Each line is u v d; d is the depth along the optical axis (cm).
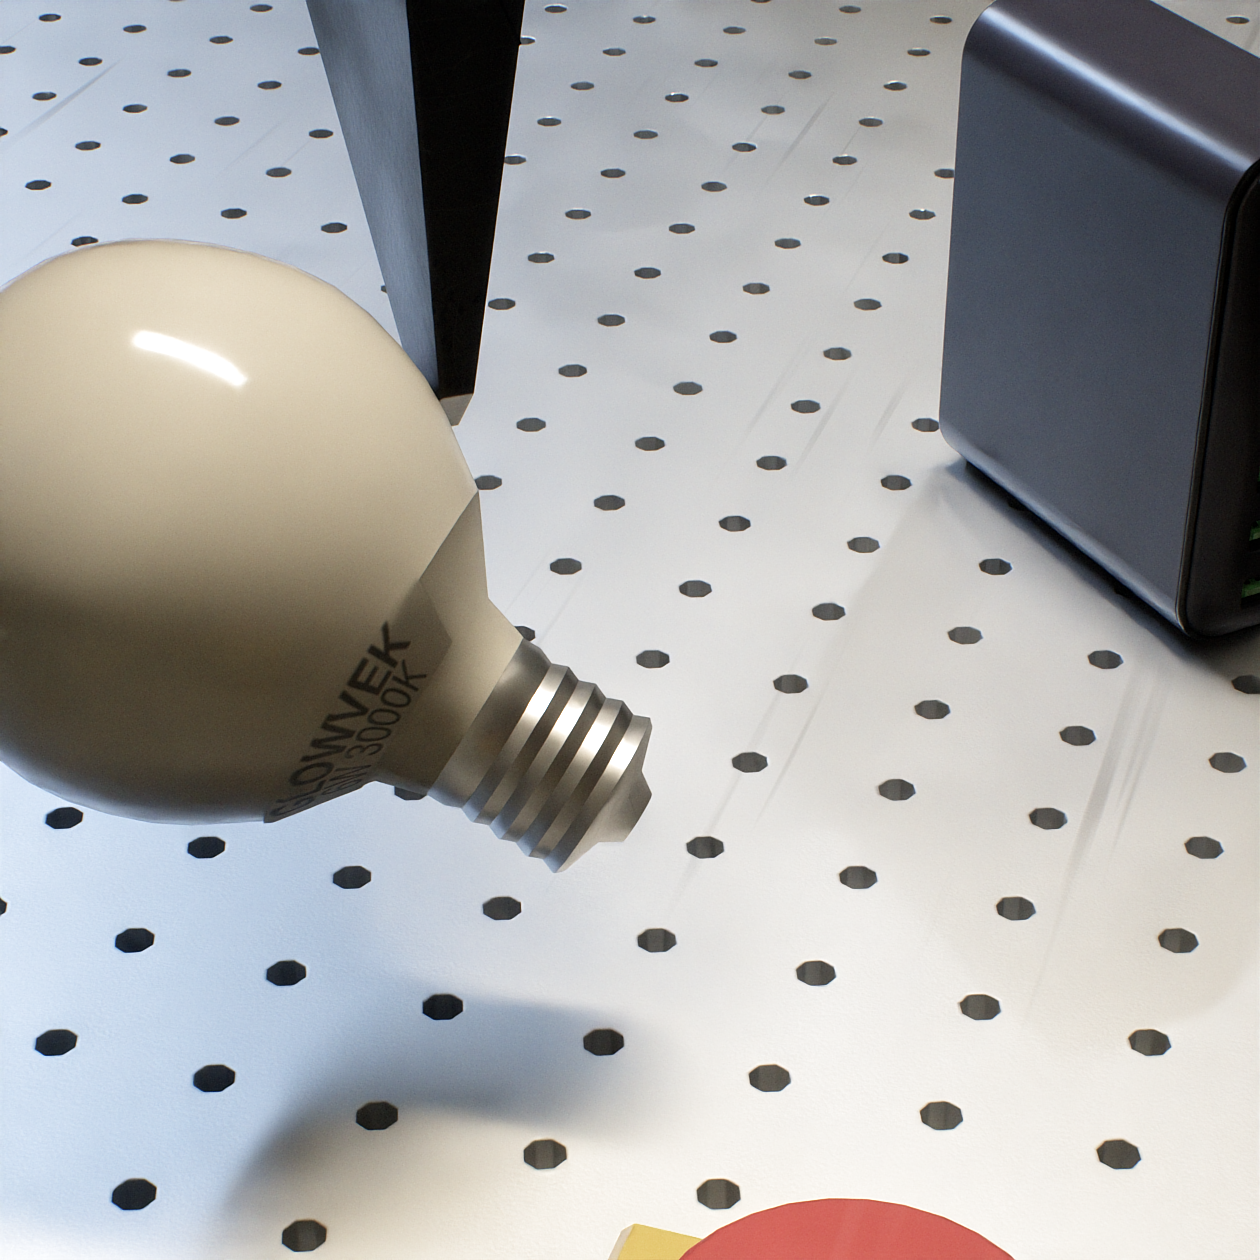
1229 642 49.9
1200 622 49.2
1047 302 50.0
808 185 66.4
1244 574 48.9
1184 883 44.1
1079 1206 38.2
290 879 44.1
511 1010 41.5
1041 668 49.2
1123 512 49.6
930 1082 40.2
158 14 75.6
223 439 34.5
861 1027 41.2
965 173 51.3
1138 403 48.3
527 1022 41.3
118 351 34.8
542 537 52.9
